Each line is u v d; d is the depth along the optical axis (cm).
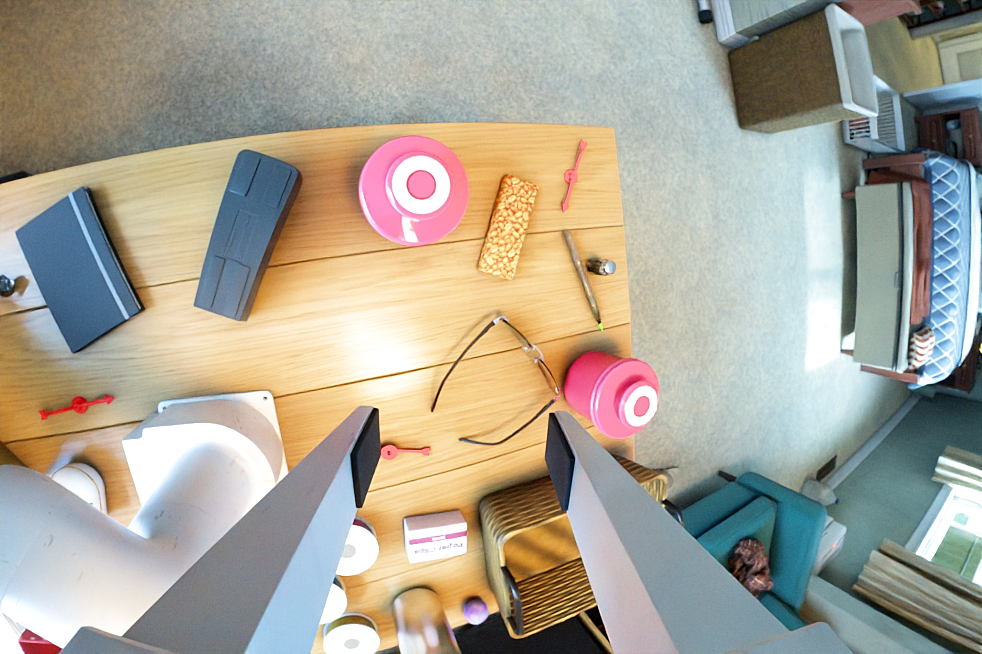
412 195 33.0
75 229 28.3
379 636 47.2
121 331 32.4
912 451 255.9
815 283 210.4
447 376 44.8
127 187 31.3
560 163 50.6
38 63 65.1
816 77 128.0
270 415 39.3
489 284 48.5
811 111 135.4
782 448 215.5
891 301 196.1
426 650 37.9
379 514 45.8
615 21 136.8
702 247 165.2
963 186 187.4
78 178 28.8
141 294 33.1
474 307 48.1
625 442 60.2
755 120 160.4
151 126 83.3
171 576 16.5
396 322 44.6
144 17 76.7
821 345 221.6
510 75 123.0
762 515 143.2
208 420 31.5
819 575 177.1
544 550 55.7
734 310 178.6
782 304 196.2
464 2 113.7
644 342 156.9
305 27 96.4
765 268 186.3
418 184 33.1
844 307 231.8
